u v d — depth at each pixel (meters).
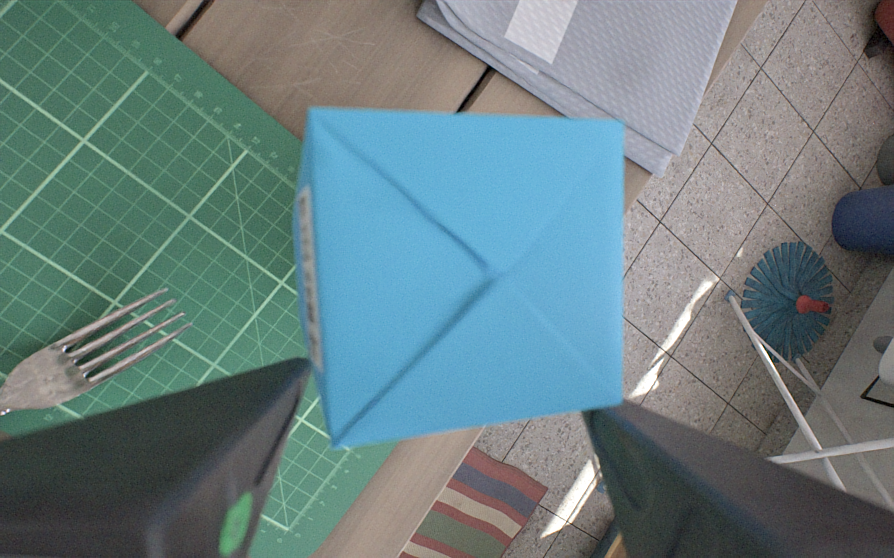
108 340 0.178
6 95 0.168
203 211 0.189
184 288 0.190
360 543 0.225
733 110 1.271
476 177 0.066
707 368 1.326
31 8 0.167
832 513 0.054
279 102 0.197
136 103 0.179
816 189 1.384
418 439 0.229
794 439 1.345
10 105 0.168
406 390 0.066
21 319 0.175
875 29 1.392
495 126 0.066
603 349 0.075
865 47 1.381
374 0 0.204
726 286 1.319
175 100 0.183
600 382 0.075
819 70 1.344
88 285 0.180
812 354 1.443
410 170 0.063
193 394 0.069
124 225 0.182
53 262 0.176
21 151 0.170
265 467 0.072
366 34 0.204
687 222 1.259
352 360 0.064
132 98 0.179
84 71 0.174
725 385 1.352
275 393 0.074
